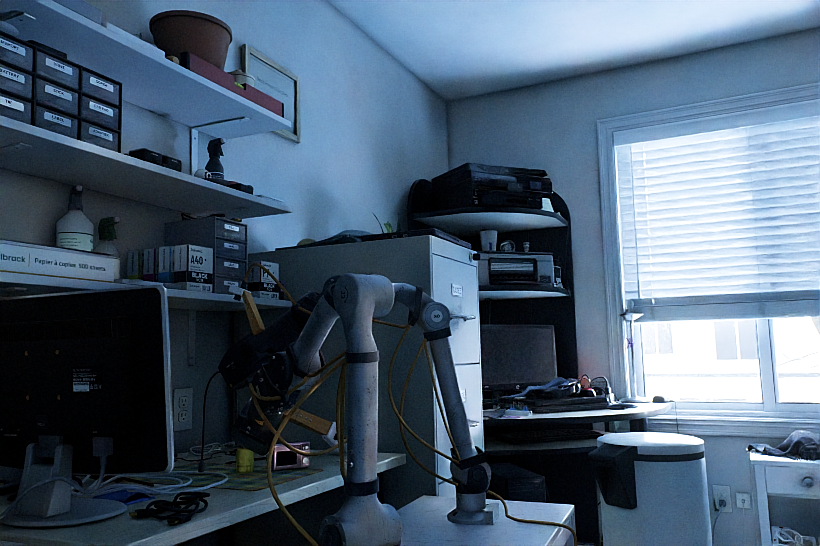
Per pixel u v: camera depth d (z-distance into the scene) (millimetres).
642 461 2234
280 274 2068
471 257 2142
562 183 3623
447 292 1952
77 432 1128
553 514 1550
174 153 1981
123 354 1100
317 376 1170
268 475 1015
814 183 3128
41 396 1165
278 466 1557
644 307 3378
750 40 3289
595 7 2927
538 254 3278
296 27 2601
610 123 3533
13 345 1196
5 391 1204
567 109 3649
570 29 3117
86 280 1380
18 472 1503
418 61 3412
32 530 1091
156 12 1960
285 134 2447
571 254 3486
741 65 3304
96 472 1148
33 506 1134
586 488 3289
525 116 3747
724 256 3276
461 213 3126
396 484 1839
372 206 3052
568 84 3660
